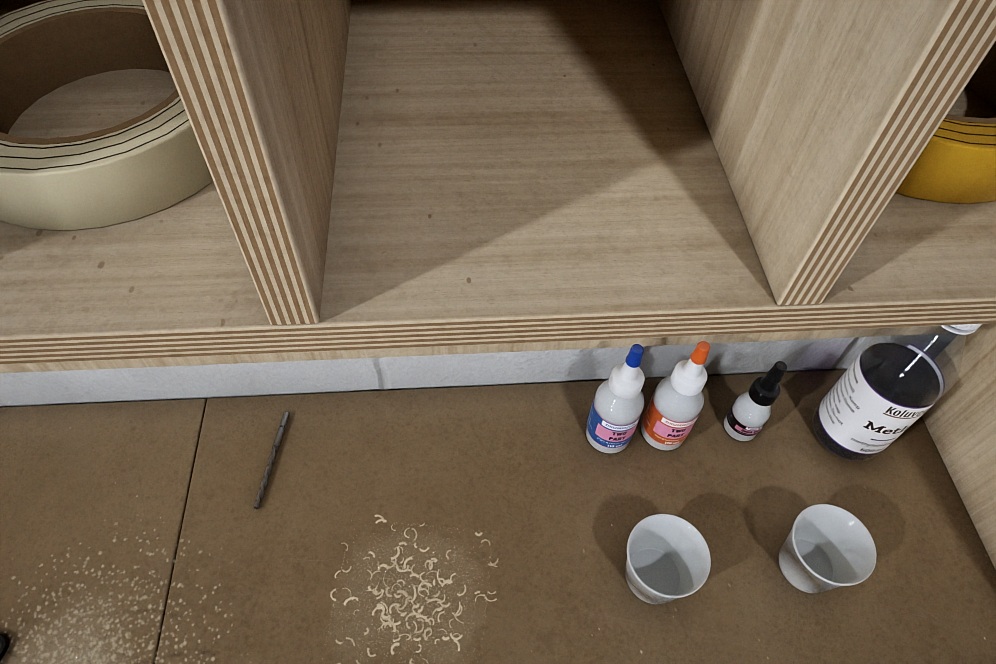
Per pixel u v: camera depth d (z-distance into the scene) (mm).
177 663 513
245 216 171
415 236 232
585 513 591
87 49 272
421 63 290
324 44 237
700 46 273
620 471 615
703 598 552
